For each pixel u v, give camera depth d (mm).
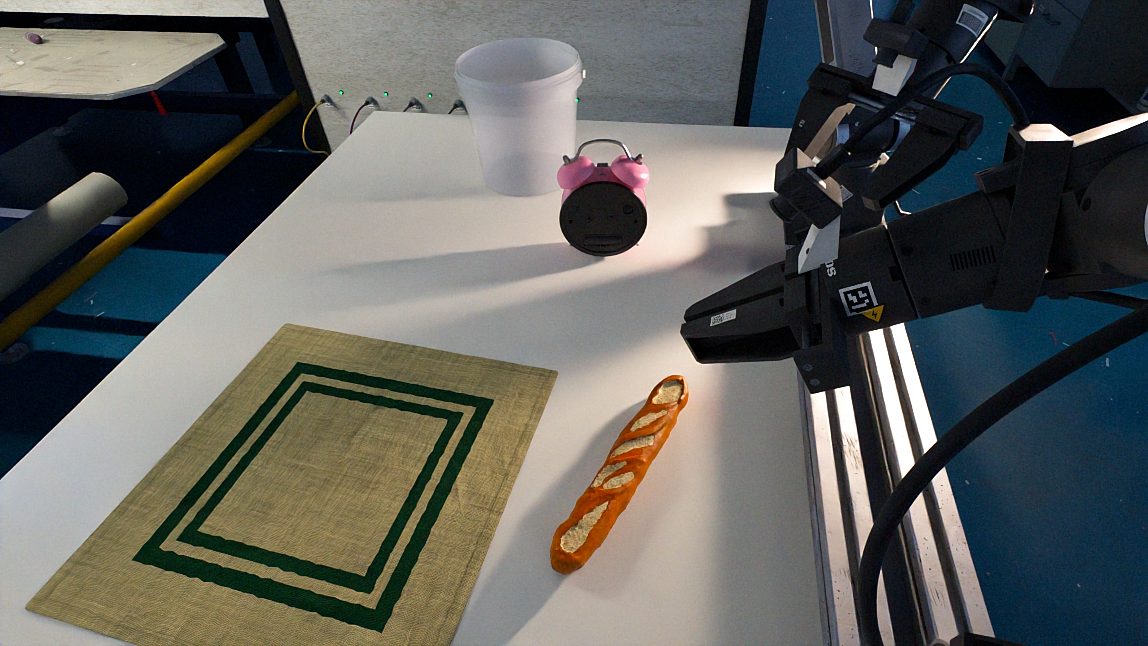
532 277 838
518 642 493
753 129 1129
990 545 1479
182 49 1777
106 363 2079
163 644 505
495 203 982
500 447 632
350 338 763
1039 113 3090
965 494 1579
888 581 516
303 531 573
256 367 734
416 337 760
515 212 960
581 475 604
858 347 704
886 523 180
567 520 544
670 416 625
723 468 602
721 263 841
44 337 2191
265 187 2911
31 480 631
